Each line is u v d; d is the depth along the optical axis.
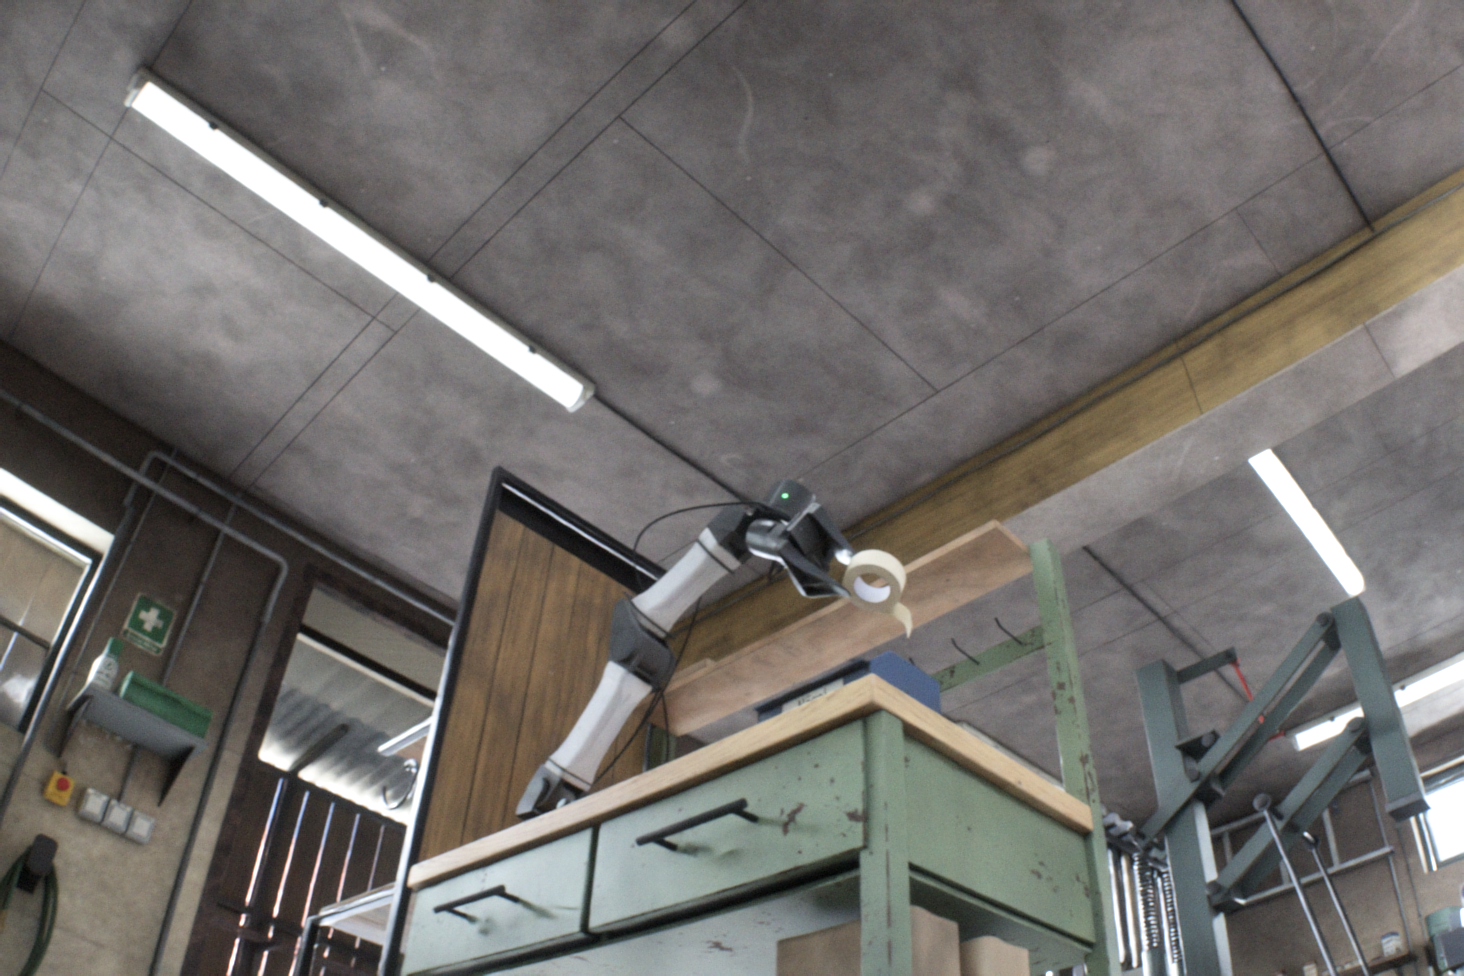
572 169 2.682
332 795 4.894
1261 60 2.304
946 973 1.022
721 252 2.849
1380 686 2.253
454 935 1.452
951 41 2.361
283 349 3.184
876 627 1.827
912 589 1.743
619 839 1.299
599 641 2.218
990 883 1.120
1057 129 2.506
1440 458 3.224
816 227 2.772
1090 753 1.418
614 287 2.955
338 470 3.583
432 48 2.442
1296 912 4.729
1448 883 4.204
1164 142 2.500
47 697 2.780
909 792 1.092
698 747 4.769
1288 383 2.638
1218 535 3.575
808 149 2.603
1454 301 2.386
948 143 2.561
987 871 1.127
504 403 3.306
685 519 3.662
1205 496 3.433
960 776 1.177
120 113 2.573
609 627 2.257
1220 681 4.261
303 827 4.747
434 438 3.439
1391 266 2.488
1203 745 2.570
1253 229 2.659
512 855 1.464
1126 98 2.424
